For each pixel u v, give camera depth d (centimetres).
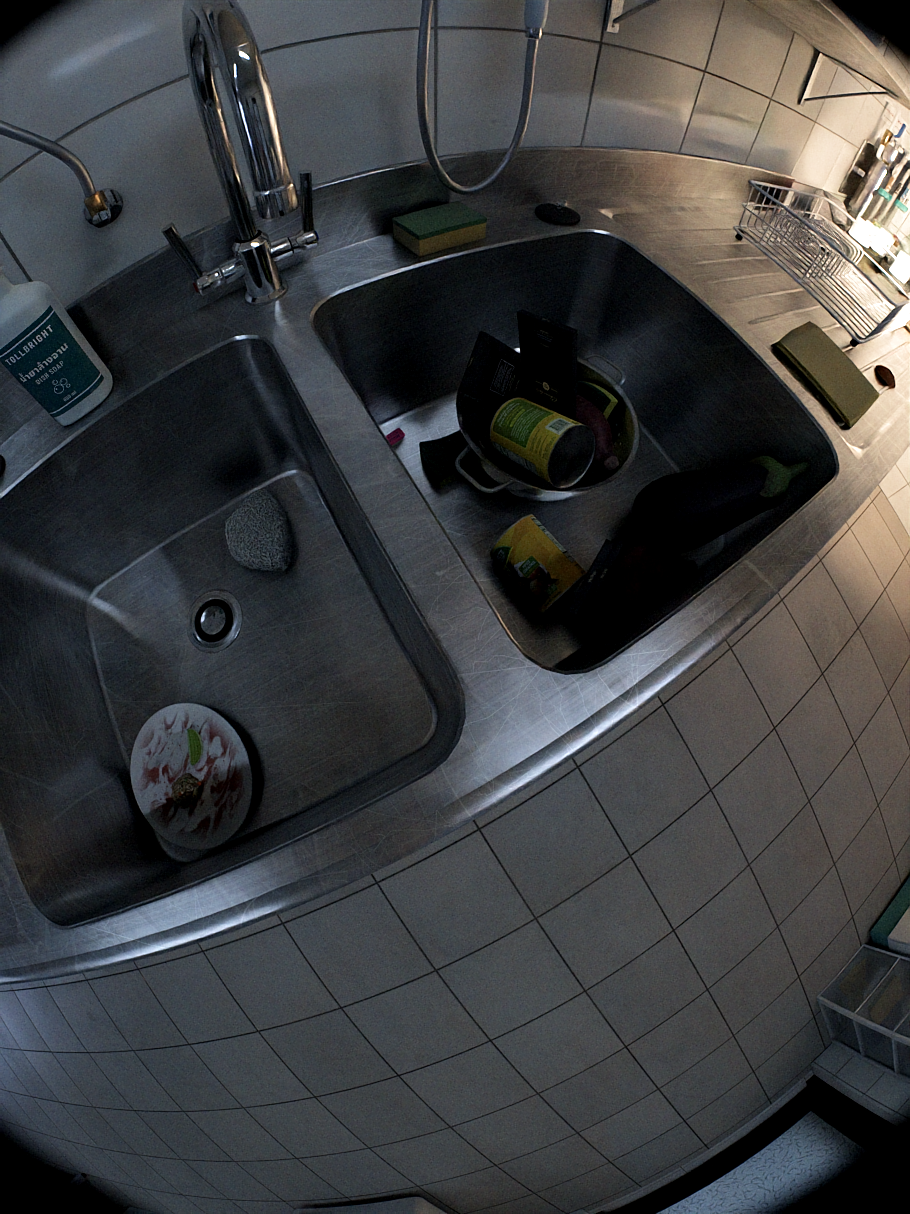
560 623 53.8
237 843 47.5
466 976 90.8
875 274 60.0
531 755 28.7
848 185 59.4
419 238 42.5
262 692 54.2
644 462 65.7
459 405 53.4
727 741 110.5
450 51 25.9
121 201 26.0
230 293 43.6
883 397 43.4
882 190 40.8
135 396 39.2
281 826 43.1
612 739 111.4
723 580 32.8
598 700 29.9
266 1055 78.4
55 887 26.7
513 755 28.7
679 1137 61.1
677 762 109.1
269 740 52.4
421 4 18.9
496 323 59.5
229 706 53.5
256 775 50.9
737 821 102.9
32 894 23.4
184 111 21.5
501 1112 72.9
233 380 45.7
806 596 124.6
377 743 52.6
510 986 89.7
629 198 54.6
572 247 51.4
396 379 60.2
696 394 54.6
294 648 56.1
